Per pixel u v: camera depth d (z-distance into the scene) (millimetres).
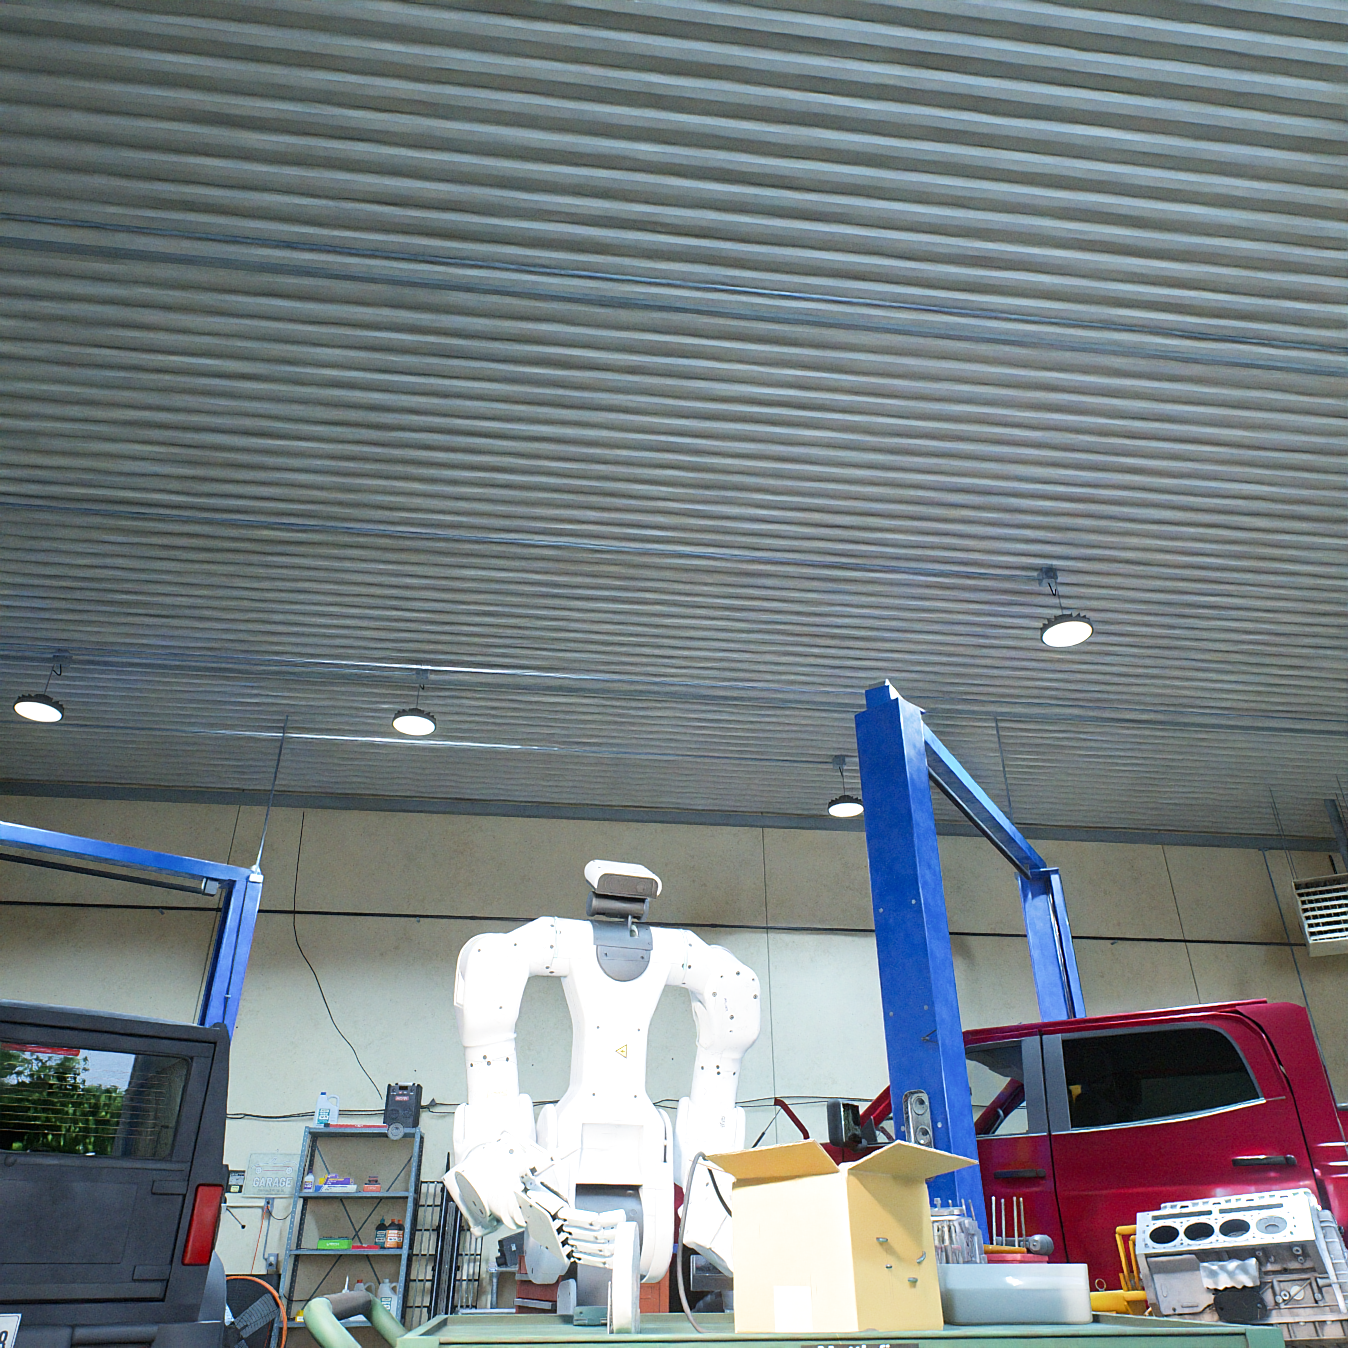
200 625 7943
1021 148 4610
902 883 5265
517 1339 1002
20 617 7910
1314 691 8919
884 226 4955
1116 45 4221
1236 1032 5056
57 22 4131
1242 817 11437
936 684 8831
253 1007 9724
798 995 10406
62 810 10391
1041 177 4733
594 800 11033
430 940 10221
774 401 5959
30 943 9753
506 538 7002
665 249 5010
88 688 8842
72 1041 4250
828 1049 10187
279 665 8345
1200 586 7533
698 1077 1962
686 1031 10103
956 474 6511
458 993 1866
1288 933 11395
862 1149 5564
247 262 4408
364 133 4540
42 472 6422
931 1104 4742
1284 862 11815
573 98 4400
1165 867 11599
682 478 6472
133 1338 3880
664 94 4392
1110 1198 4878
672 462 6342
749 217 4885
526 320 5431
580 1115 1751
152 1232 4152
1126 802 11121
